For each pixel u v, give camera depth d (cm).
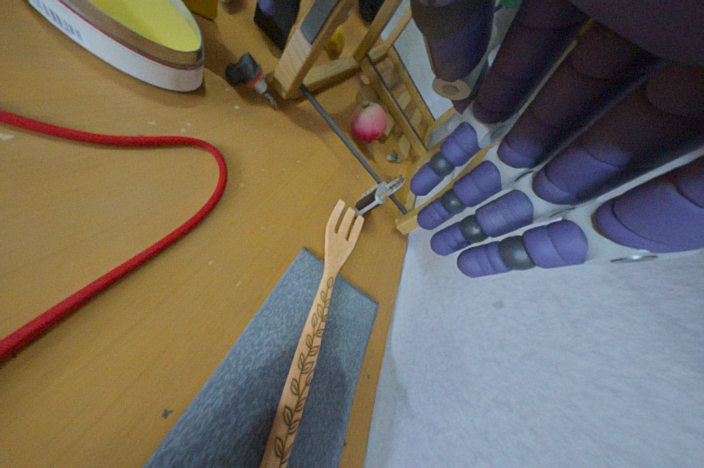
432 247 10.2
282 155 27.5
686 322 15.9
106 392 13.1
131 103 18.5
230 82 25.8
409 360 26.7
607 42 5.0
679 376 14.8
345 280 27.5
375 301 30.4
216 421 15.3
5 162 13.9
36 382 12.1
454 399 20.9
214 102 23.5
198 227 18.4
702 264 17.3
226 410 15.8
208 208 18.8
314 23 24.3
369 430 24.7
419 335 28.0
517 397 18.1
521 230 28.0
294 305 21.7
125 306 14.4
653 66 5.1
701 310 16.0
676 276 17.5
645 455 14.0
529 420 17.0
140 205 16.4
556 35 5.9
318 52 27.1
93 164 15.8
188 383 15.1
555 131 6.5
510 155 7.7
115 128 17.2
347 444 21.2
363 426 23.0
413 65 123.9
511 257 6.6
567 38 6.1
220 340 16.9
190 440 14.4
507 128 8.9
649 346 16.0
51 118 15.5
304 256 24.5
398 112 53.5
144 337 14.4
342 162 36.5
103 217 15.1
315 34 24.7
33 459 11.7
